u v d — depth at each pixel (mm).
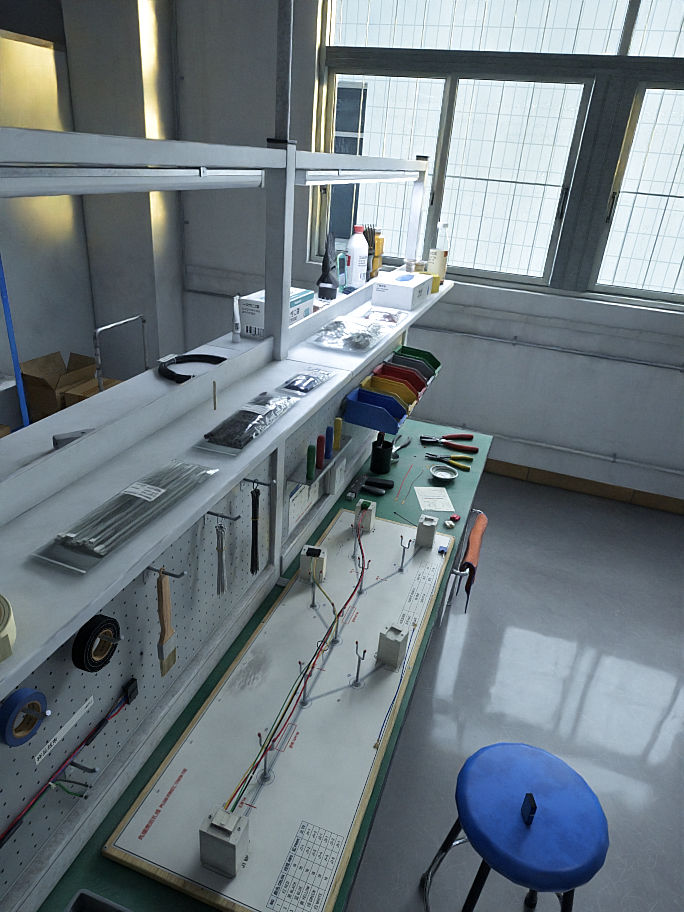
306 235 3693
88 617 564
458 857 1729
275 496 1389
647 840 1814
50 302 3710
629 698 2304
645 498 3636
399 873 1678
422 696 2238
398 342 2312
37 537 647
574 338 3417
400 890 1639
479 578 2903
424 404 3876
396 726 1158
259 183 1025
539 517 3455
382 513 1846
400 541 1691
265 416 954
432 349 3715
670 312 3206
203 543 1115
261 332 1361
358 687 1216
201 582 1142
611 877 1711
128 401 997
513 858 1150
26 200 3390
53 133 593
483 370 3662
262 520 1370
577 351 3403
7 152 550
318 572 1490
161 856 902
